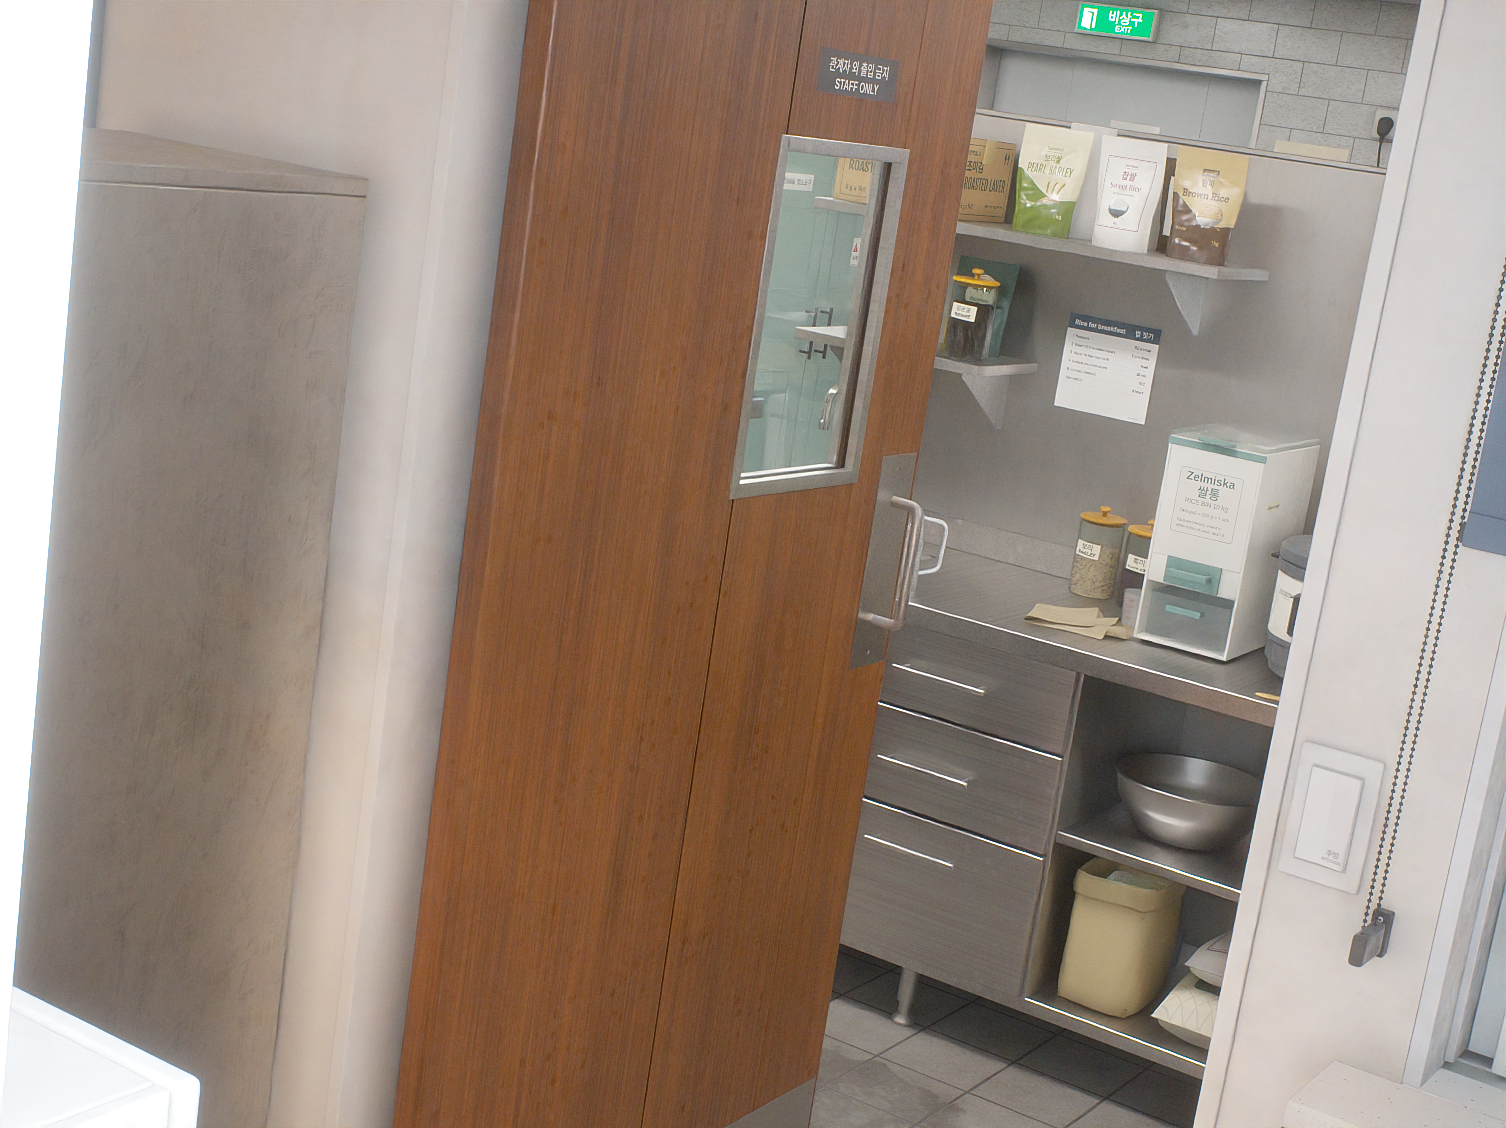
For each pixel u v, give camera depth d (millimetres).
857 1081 4209
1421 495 1857
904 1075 4266
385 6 2409
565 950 2811
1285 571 4085
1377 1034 1922
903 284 3136
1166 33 6952
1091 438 4748
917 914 4400
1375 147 6636
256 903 2538
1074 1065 4429
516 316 2435
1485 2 1790
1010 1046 4474
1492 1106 1896
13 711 382
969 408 4898
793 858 3265
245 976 2551
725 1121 3280
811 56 2801
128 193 2143
